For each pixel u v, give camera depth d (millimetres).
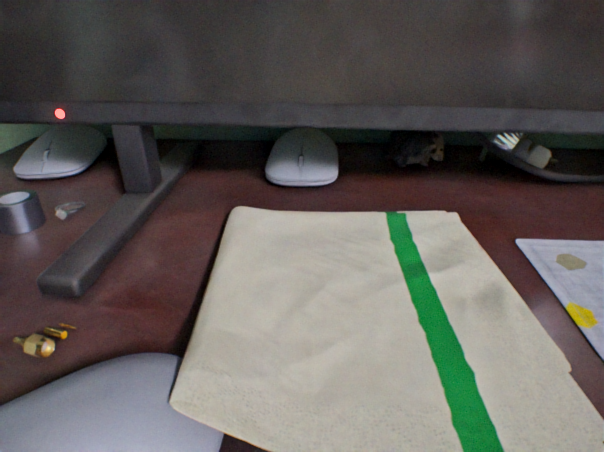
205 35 226
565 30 212
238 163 367
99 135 388
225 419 121
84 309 193
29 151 336
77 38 231
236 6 218
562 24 211
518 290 205
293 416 137
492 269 216
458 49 220
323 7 215
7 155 389
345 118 244
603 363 163
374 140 429
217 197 303
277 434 129
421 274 210
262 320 177
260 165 362
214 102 244
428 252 229
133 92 244
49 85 245
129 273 218
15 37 233
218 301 177
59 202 296
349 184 325
